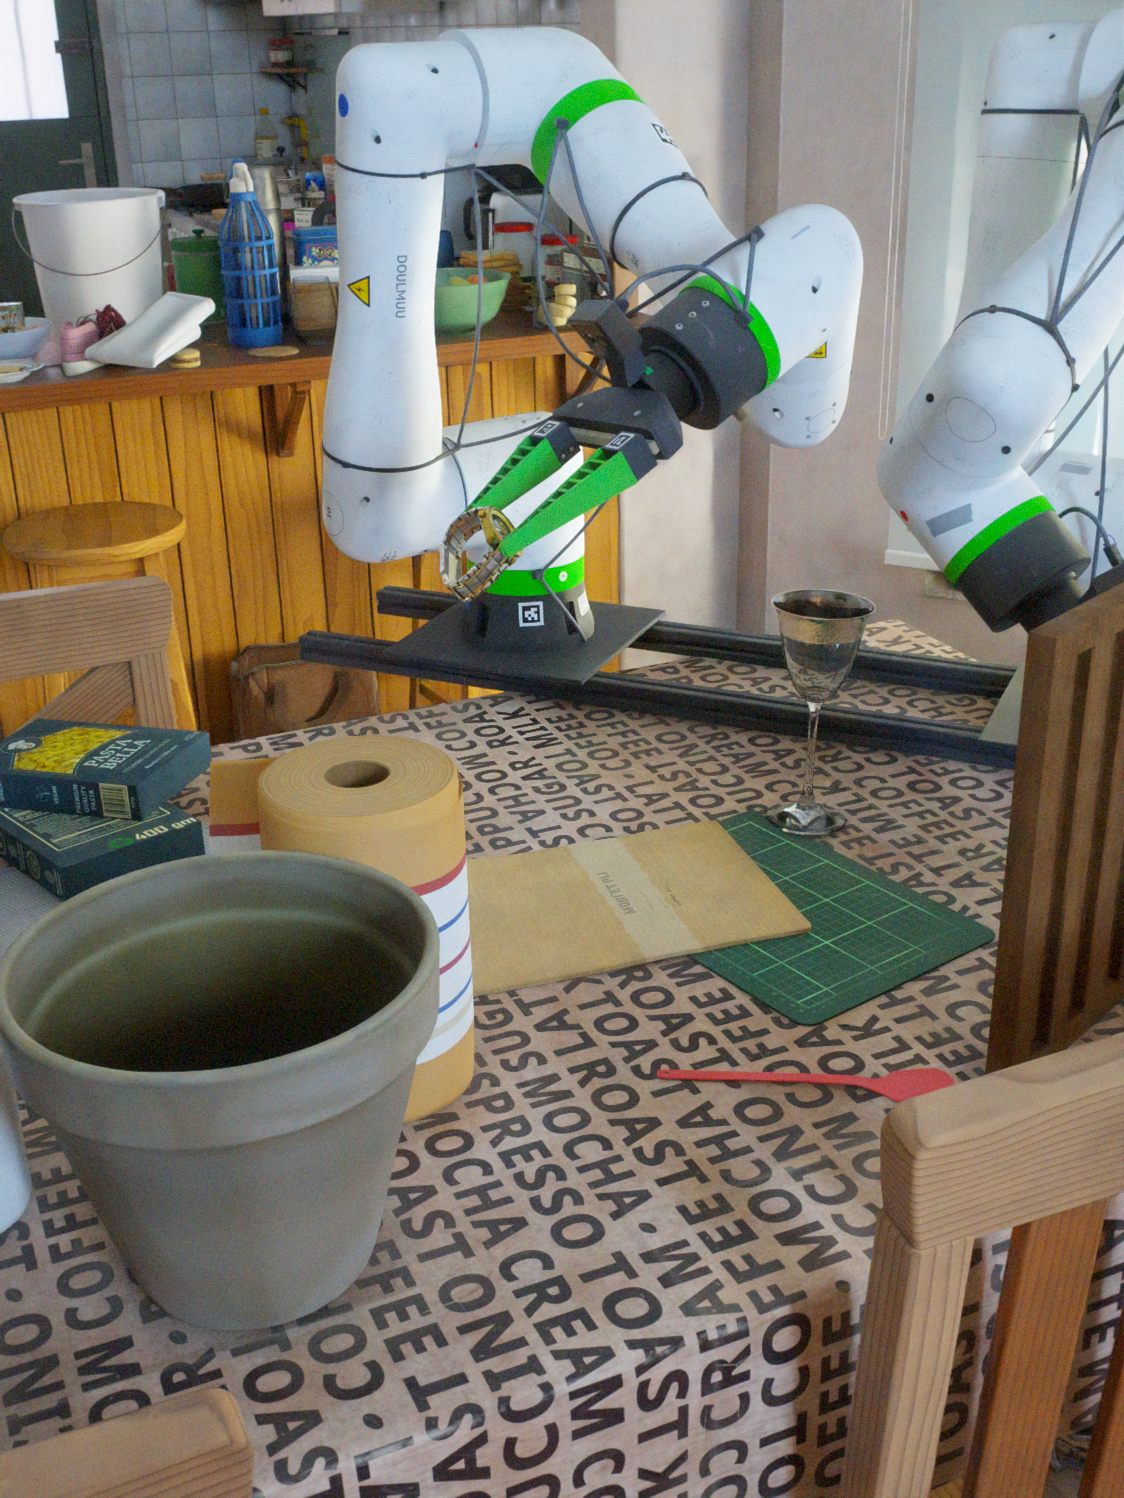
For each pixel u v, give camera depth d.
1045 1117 0.833
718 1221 1.034
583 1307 0.966
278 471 3.284
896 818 1.546
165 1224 0.893
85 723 1.626
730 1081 1.170
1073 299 1.265
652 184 1.511
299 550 3.362
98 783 1.484
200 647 3.350
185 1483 0.697
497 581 1.854
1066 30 1.530
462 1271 0.998
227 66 6.248
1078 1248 0.914
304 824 1.045
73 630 1.757
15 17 5.922
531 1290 0.981
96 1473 0.681
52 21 5.975
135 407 3.126
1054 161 1.562
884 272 3.312
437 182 1.572
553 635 1.870
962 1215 0.843
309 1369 0.927
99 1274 1.003
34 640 1.742
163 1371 0.929
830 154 3.283
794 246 1.297
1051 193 1.572
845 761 1.666
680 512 3.695
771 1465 1.005
